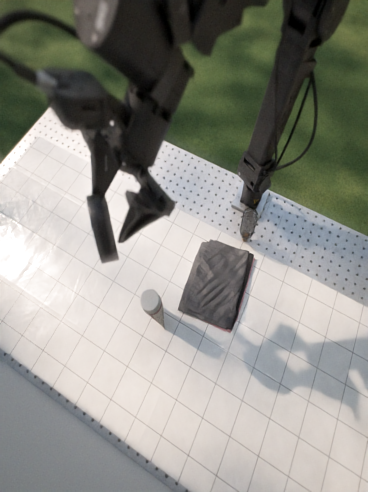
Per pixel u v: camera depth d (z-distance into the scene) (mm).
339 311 582
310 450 492
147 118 250
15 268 625
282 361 547
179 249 638
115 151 268
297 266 620
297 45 367
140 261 628
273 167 542
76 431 461
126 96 249
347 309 583
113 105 237
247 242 643
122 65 202
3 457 299
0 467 283
